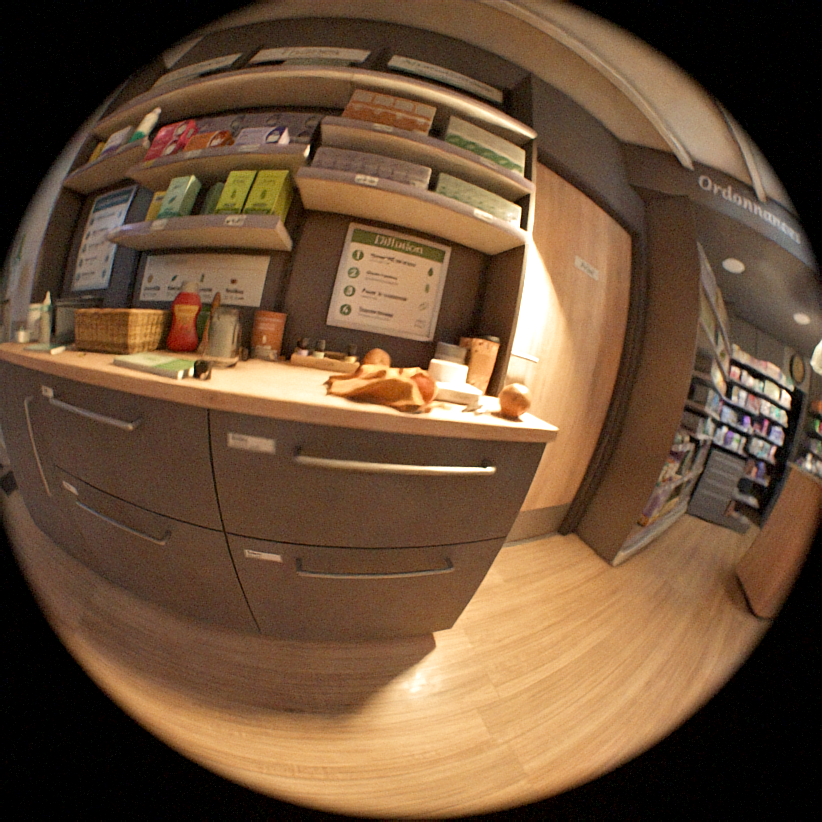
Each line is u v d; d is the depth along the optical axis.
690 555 0.981
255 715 0.227
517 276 0.664
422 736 0.282
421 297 0.783
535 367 1.070
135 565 0.325
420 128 0.460
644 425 1.135
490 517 0.522
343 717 0.323
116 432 0.272
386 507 0.445
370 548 0.466
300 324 0.718
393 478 0.433
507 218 0.593
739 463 1.167
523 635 0.708
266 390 0.363
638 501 1.066
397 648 0.642
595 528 1.309
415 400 0.409
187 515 0.349
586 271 1.023
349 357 0.633
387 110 0.419
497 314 0.754
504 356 0.704
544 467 1.251
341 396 0.412
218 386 0.326
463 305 0.829
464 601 0.613
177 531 0.348
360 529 0.445
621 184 0.890
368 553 0.466
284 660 0.478
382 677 0.508
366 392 0.437
